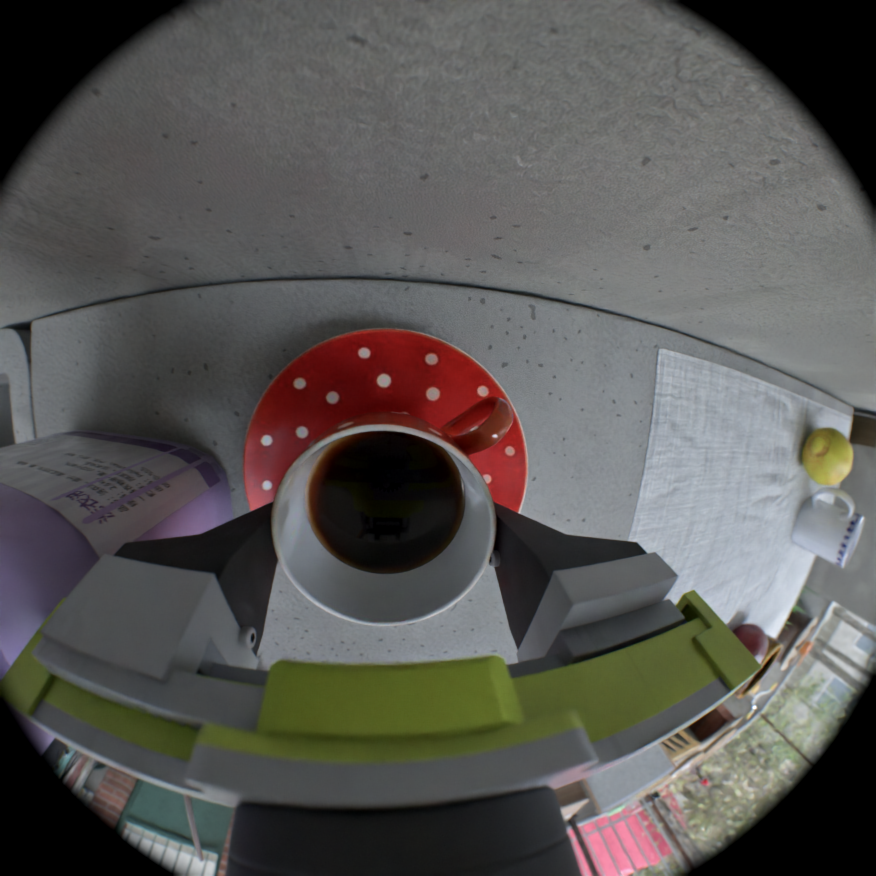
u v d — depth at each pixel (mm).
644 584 63
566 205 74
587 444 191
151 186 51
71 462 86
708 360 193
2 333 108
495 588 204
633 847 1307
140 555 58
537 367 176
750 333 144
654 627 60
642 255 94
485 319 167
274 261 128
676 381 191
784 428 228
